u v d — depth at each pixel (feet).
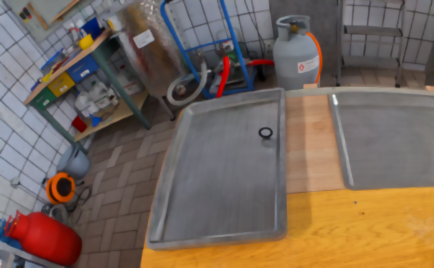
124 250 3.713
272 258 1.634
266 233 1.531
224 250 1.665
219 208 1.718
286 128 2.075
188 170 1.872
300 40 3.404
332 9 3.856
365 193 1.797
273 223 1.657
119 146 4.818
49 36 1.972
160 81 3.701
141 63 3.128
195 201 1.751
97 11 2.186
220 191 1.773
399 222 1.703
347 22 4.260
